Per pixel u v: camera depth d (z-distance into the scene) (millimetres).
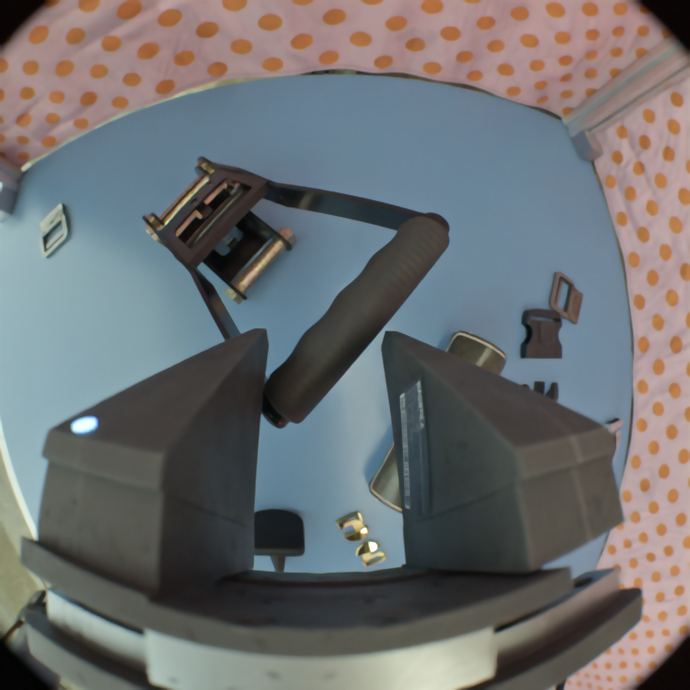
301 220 261
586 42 131
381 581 59
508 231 288
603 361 308
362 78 269
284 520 240
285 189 160
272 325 258
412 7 160
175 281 247
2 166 159
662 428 257
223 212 180
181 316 248
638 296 299
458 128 283
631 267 307
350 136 267
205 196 183
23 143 166
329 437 264
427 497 68
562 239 299
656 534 212
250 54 213
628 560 255
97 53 120
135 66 166
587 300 304
